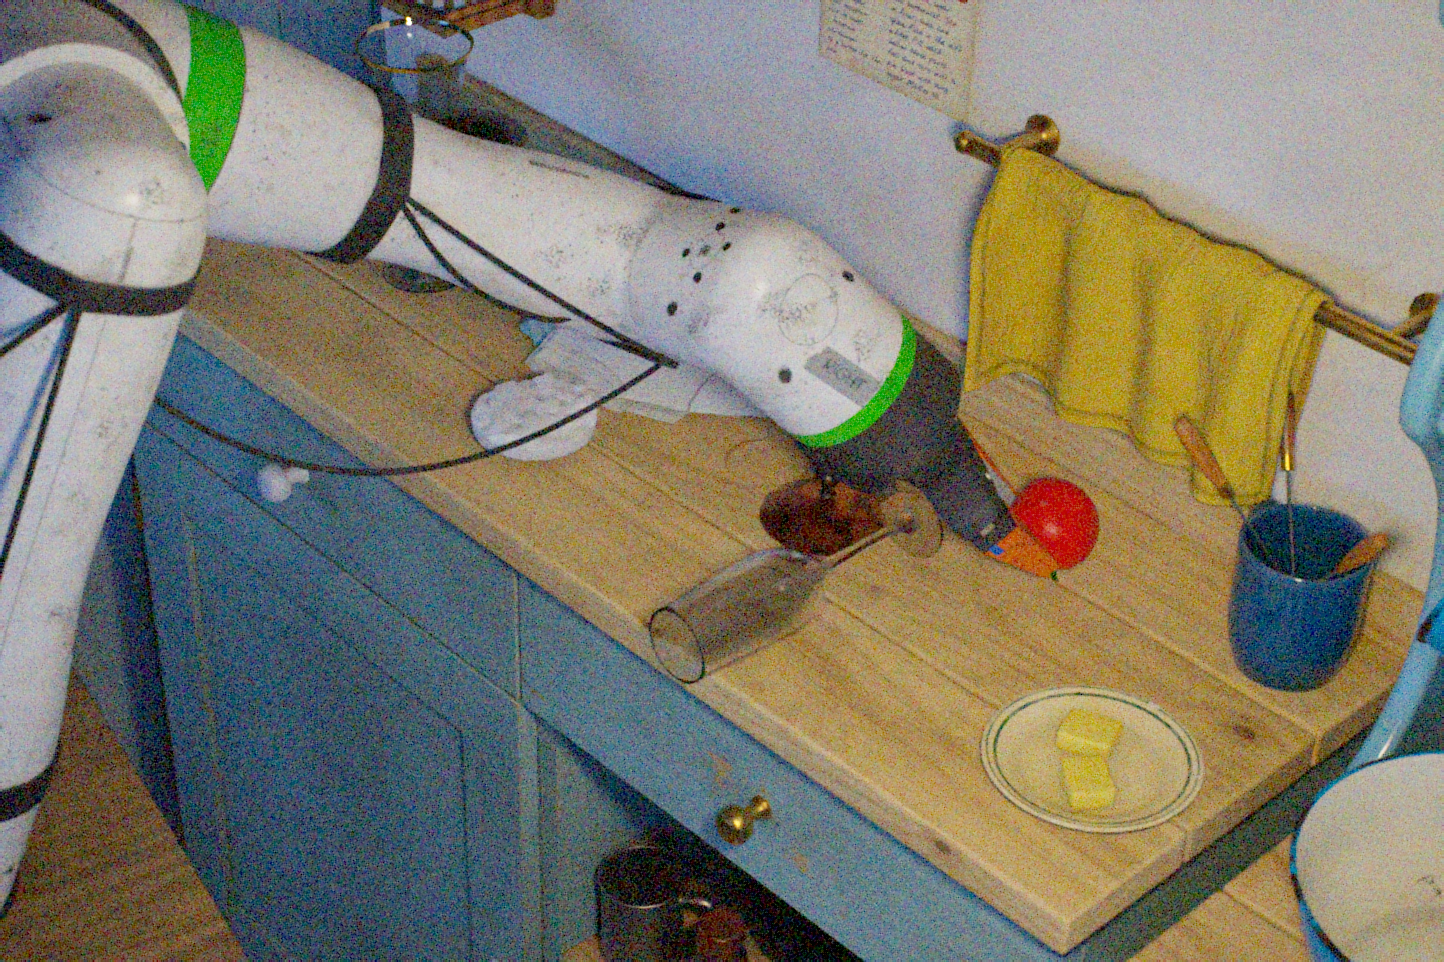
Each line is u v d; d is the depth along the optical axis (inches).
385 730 81.05
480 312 78.11
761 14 75.18
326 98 57.06
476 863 79.22
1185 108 64.67
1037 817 60.06
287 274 79.59
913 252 74.27
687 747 67.56
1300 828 55.74
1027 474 71.87
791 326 59.21
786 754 62.94
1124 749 61.91
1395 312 62.29
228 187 55.90
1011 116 69.22
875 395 61.00
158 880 65.93
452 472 70.97
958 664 64.71
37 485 50.00
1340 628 62.85
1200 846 60.68
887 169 73.71
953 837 59.40
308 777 86.73
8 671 51.90
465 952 82.96
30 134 48.58
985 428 73.75
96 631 99.16
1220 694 64.08
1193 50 63.76
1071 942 57.86
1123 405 67.44
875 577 67.63
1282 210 63.65
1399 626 65.04
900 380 61.30
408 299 78.59
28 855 66.52
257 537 81.81
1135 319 65.76
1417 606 64.35
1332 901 57.48
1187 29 63.65
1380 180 61.10
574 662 70.18
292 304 78.11
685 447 72.40
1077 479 71.75
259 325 77.03
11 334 48.59
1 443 49.50
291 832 89.55
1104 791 59.83
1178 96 64.69
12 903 65.01
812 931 78.48
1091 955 60.11
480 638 73.55
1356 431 64.64
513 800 75.86
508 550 69.07
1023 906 58.20
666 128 80.57
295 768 87.23
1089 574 68.07
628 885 79.24
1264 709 63.65
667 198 63.24
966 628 65.95
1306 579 61.83
